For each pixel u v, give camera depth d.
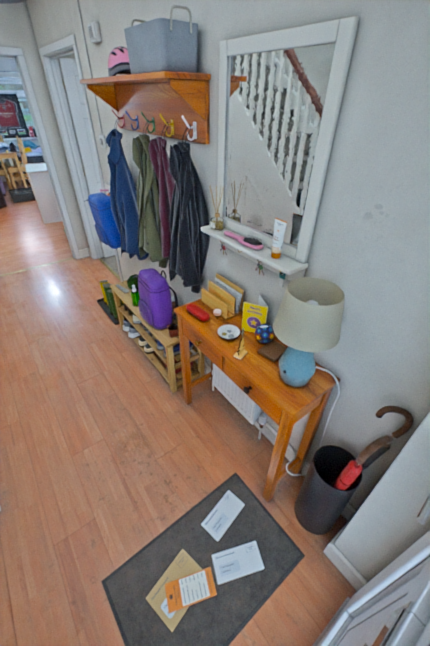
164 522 1.520
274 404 1.203
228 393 1.952
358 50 0.789
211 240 1.642
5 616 1.240
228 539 1.459
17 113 7.077
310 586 1.327
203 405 2.100
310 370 1.149
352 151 0.890
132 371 2.353
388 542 1.063
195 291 1.793
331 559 1.391
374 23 0.742
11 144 6.323
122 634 1.201
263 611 1.260
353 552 1.256
